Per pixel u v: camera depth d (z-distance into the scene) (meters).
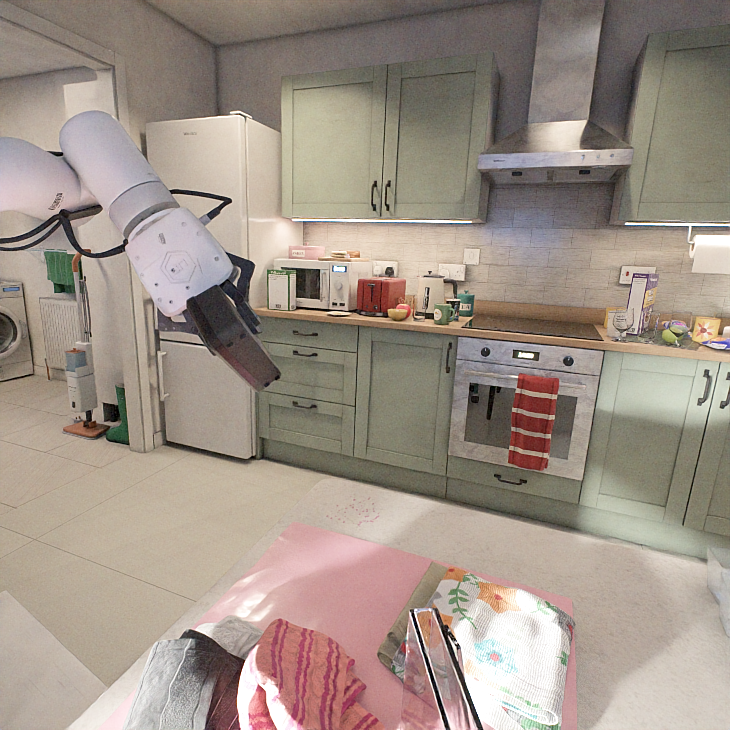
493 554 0.746
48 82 3.472
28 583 1.686
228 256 0.553
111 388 3.108
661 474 1.926
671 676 0.538
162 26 2.510
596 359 1.900
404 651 0.537
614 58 2.157
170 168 2.415
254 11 2.451
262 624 0.590
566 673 0.536
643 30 2.096
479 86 2.104
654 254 2.252
